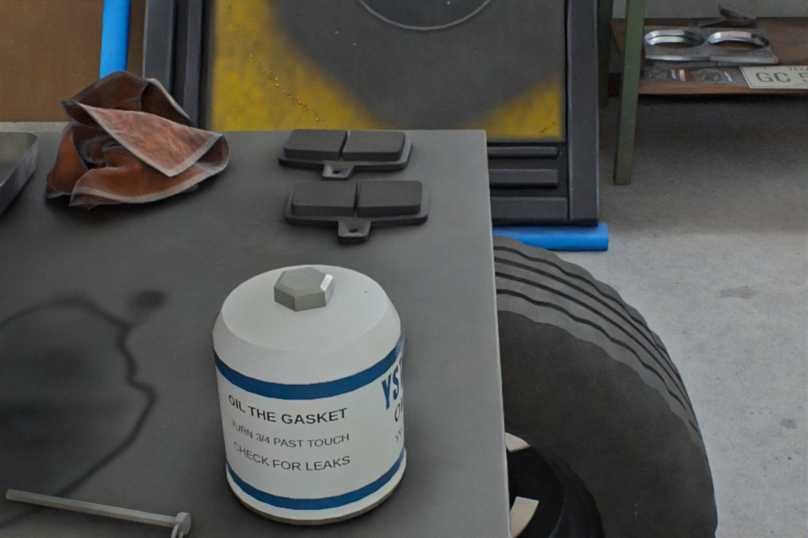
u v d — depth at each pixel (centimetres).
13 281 79.2
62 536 57.0
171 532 57.1
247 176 93.3
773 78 284.2
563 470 126.3
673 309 241.5
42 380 68.7
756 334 232.6
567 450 124.3
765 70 289.2
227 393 55.6
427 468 61.0
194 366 69.7
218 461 61.8
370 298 56.4
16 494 59.1
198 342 72.0
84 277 79.5
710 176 297.6
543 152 264.7
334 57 271.3
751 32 309.3
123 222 86.6
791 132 321.4
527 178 262.9
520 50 269.3
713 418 208.8
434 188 90.6
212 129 270.1
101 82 93.6
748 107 338.0
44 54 333.9
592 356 118.9
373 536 56.5
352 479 56.4
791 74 286.4
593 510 129.0
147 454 62.5
